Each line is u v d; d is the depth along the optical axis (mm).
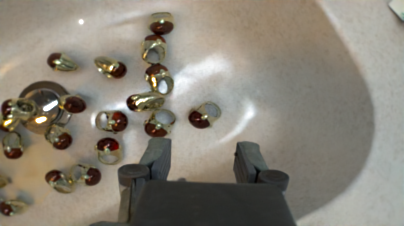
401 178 176
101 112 252
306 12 177
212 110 273
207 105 272
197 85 270
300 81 227
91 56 258
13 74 249
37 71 252
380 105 170
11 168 256
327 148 209
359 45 166
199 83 270
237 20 245
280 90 255
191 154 272
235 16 243
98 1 241
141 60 264
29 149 257
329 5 162
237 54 264
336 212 171
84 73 259
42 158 257
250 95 271
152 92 246
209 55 268
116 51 261
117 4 251
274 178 128
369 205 174
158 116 269
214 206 55
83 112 262
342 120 201
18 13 204
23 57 246
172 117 267
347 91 189
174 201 56
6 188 254
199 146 273
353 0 164
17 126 255
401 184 176
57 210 261
